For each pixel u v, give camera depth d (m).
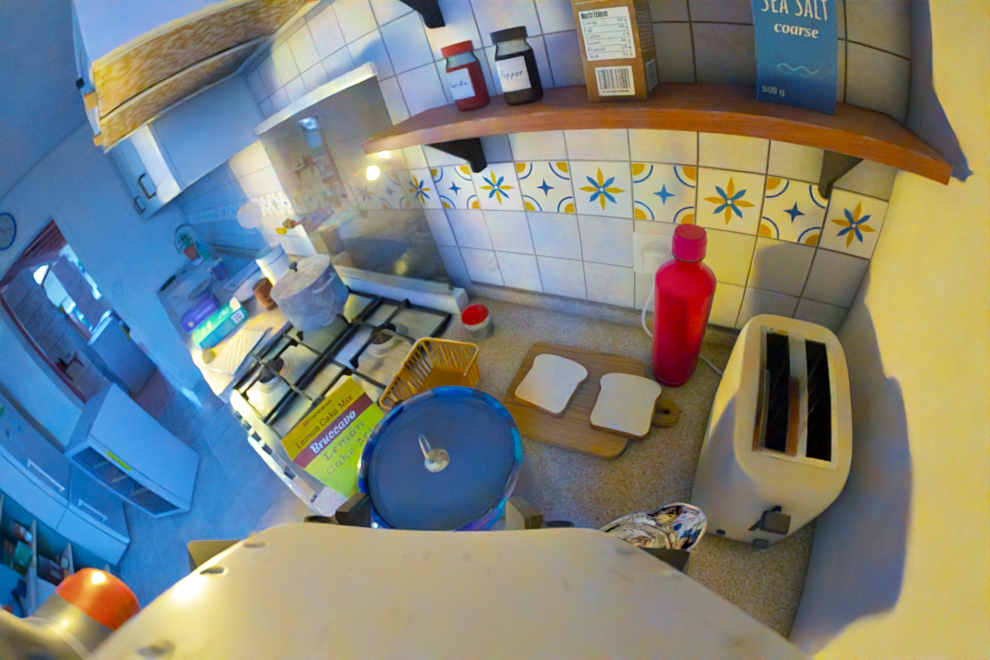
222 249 2.061
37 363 1.150
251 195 1.211
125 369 2.600
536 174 0.572
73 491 1.058
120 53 0.184
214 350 1.068
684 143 0.410
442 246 0.835
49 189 1.067
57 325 1.858
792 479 0.246
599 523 0.440
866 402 0.296
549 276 0.729
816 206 0.350
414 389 0.714
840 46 0.199
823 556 0.262
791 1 0.158
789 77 0.212
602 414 0.537
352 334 0.928
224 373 0.942
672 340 0.488
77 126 1.117
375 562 0.055
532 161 0.559
